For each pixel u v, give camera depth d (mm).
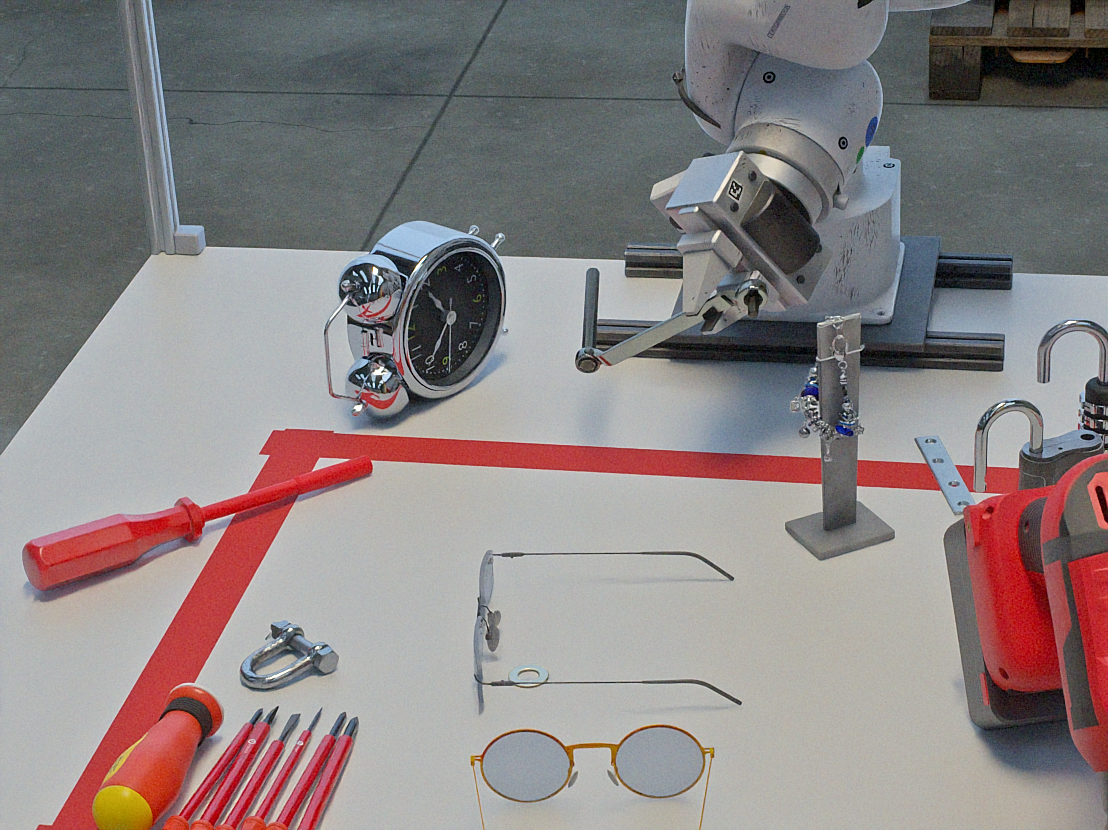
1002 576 1434
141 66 2055
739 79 1770
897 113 4727
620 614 1632
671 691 1557
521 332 1975
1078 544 1294
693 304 1710
